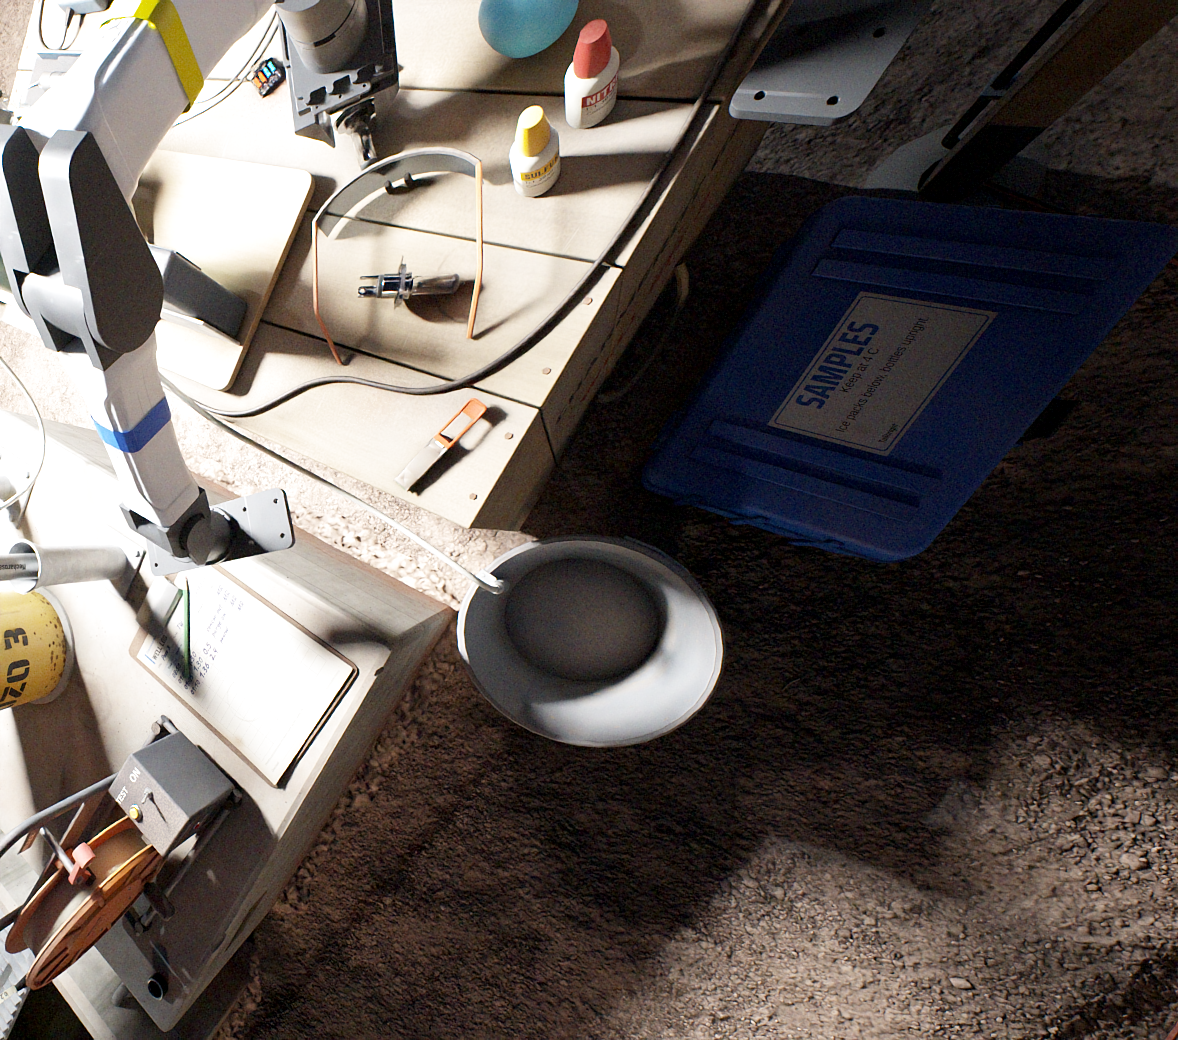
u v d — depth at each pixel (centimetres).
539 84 49.5
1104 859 67.4
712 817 87.6
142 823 78.6
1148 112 64.4
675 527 89.2
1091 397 67.1
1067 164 67.6
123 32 32.2
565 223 48.8
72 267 34.1
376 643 73.6
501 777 104.3
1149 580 65.2
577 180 48.2
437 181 54.6
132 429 46.1
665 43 44.6
